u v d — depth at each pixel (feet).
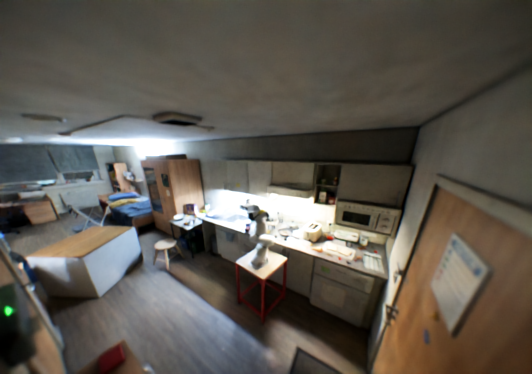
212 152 9.598
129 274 7.785
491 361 1.125
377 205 4.828
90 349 4.828
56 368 3.595
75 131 5.302
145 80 1.619
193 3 0.782
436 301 1.945
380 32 0.978
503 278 1.172
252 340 5.041
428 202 2.722
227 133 6.314
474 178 1.740
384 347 3.510
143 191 16.620
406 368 2.319
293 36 1.008
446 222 2.116
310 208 7.173
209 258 8.930
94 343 4.979
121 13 0.836
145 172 10.554
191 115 3.178
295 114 3.128
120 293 6.739
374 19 0.881
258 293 6.712
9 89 1.834
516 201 1.199
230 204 9.946
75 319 5.697
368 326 5.274
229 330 5.326
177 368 4.396
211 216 8.746
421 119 3.675
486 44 1.092
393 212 4.537
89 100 2.235
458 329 1.495
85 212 15.848
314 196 6.042
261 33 0.982
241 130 5.443
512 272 1.117
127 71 1.437
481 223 1.502
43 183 14.754
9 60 1.258
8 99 2.179
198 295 6.630
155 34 0.986
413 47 1.120
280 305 6.185
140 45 1.088
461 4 0.793
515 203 1.182
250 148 8.062
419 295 2.418
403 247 3.728
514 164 1.286
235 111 2.877
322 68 1.399
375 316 5.037
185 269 8.101
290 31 0.966
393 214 4.550
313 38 1.027
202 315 5.819
